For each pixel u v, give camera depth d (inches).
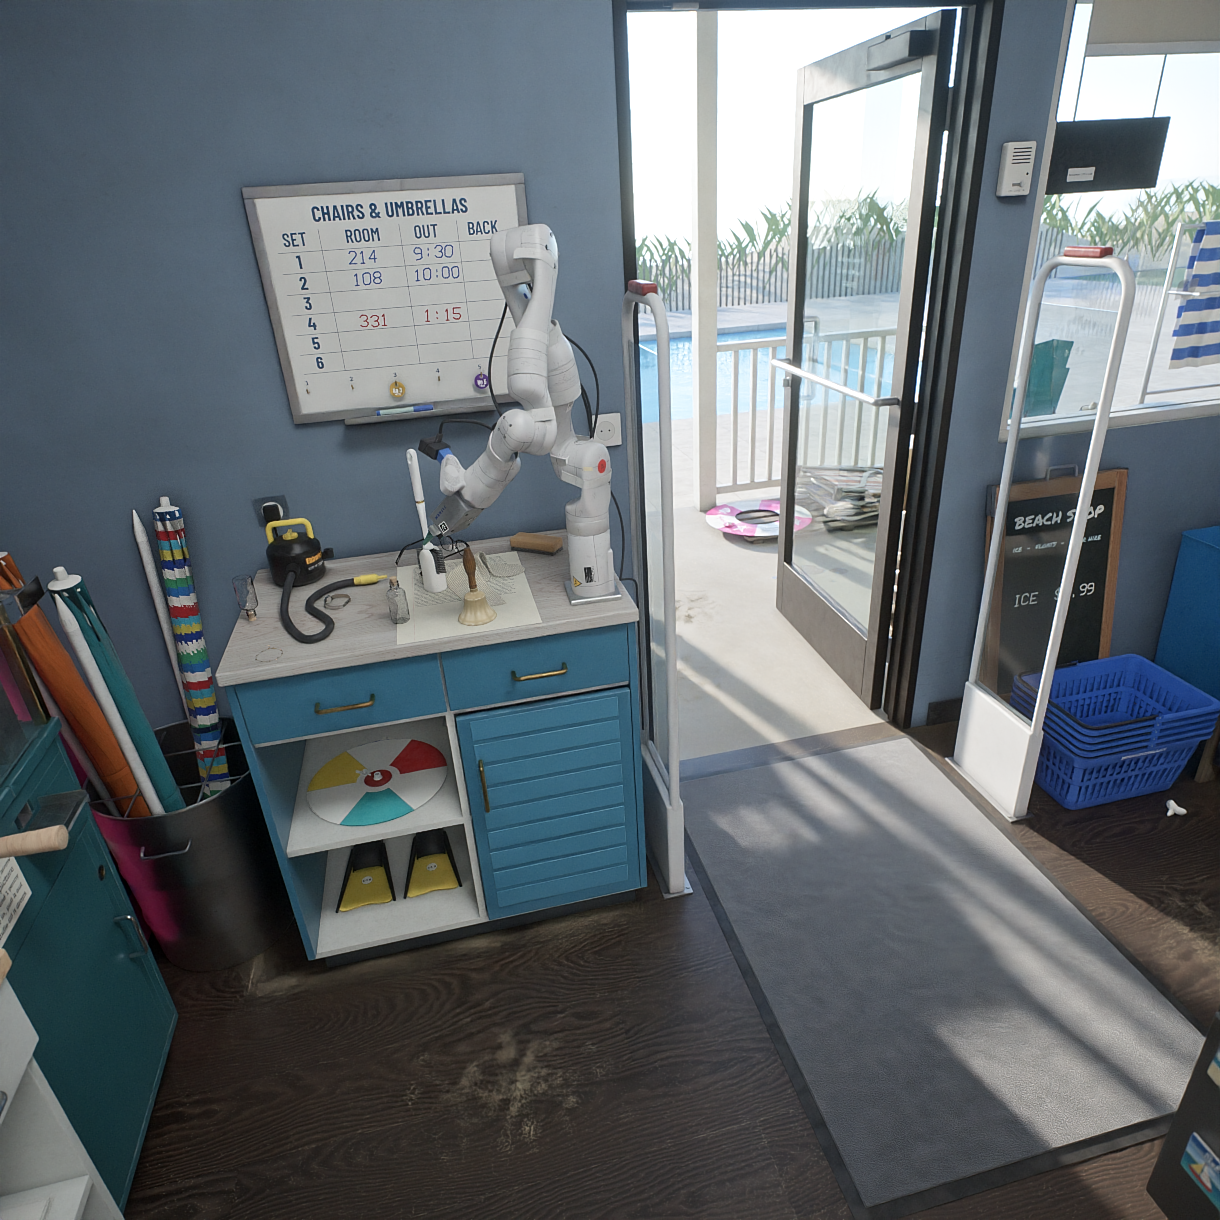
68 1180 47.78
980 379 90.69
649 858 90.65
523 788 73.19
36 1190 47.37
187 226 67.82
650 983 76.22
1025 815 93.47
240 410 74.67
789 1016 71.98
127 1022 62.64
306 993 77.37
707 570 162.00
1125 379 324.85
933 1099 64.68
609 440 83.50
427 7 65.34
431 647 64.82
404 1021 74.05
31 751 54.70
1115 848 88.33
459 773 71.96
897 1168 60.24
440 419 79.10
